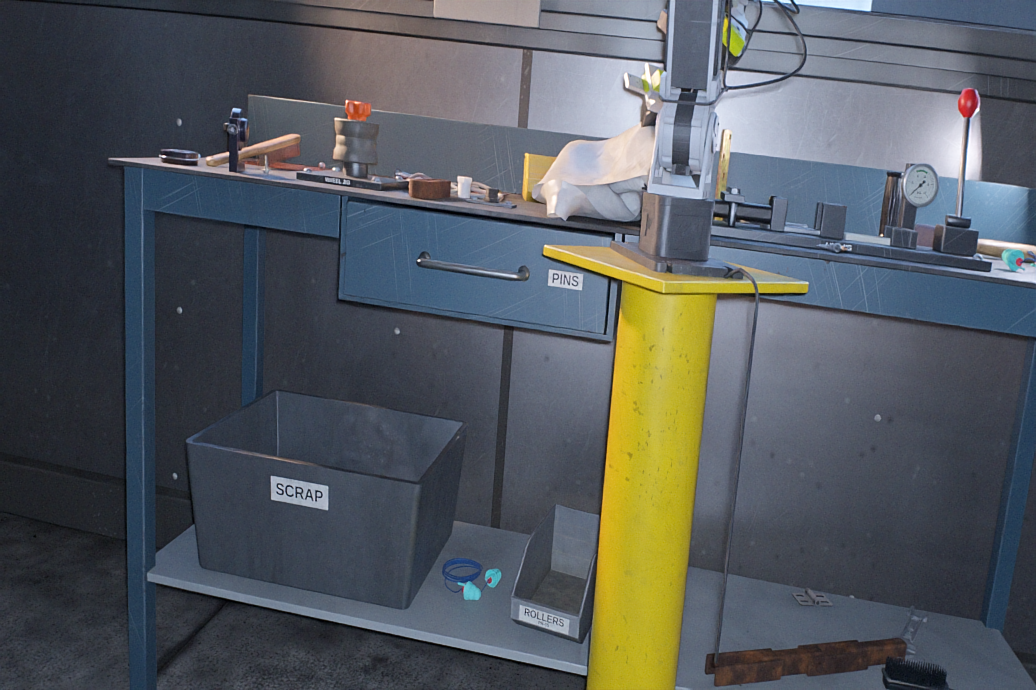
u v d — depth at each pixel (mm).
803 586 2087
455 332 2143
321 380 2226
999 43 1838
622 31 1960
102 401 2348
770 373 2024
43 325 2345
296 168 1813
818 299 1355
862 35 1884
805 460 2040
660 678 1207
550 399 2127
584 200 1386
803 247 1392
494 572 1744
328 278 2180
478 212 1405
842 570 2065
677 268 1062
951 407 1965
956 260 1360
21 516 2395
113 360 2323
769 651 1568
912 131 1892
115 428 2353
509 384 2138
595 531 1798
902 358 1968
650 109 1407
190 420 2309
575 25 1976
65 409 2373
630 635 1190
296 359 2229
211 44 2141
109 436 2360
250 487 1626
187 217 2222
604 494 1218
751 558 2099
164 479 2350
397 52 2063
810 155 1937
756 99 1938
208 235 2219
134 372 1582
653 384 1132
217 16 2130
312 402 1984
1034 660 1990
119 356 2318
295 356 2228
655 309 1118
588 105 2004
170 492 2326
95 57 2200
